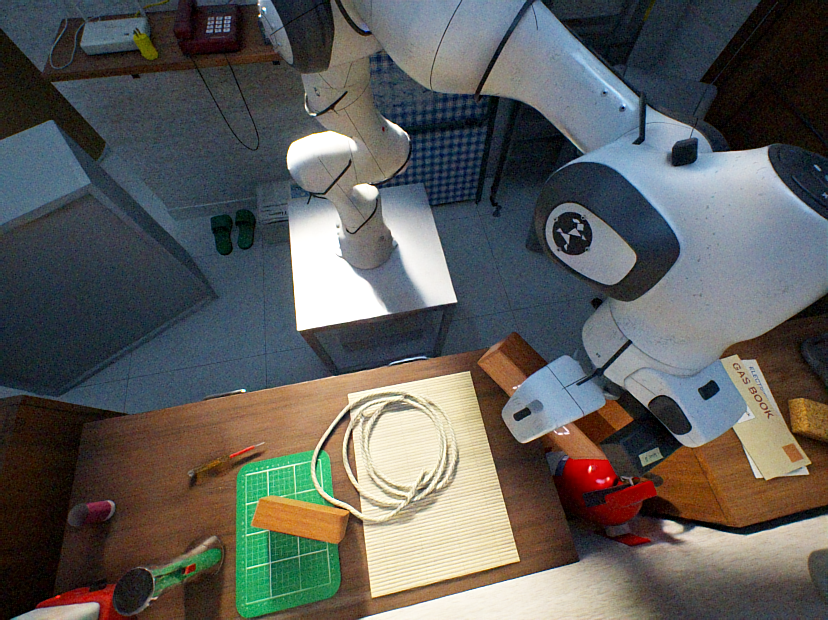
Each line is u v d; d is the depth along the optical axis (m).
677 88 1.144
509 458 0.685
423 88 1.417
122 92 1.294
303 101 1.456
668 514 0.733
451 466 0.667
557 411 0.306
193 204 1.831
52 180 1.016
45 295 1.178
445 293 0.978
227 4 1.063
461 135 1.620
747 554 0.510
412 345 1.405
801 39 1.092
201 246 1.832
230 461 0.671
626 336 0.268
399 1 0.275
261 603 0.582
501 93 0.342
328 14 0.360
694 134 0.273
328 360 1.200
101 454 0.671
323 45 0.377
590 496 0.621
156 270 1.391
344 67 0.503
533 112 1.543
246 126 1.505
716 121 1.384
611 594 0.480
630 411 0.323
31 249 1.054
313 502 0.644
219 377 1.553
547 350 1.641
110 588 0.556
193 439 0.686
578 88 0.314
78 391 1.514
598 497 0.619
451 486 0.658
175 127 1.449
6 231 0.967
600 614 0.436
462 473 0.668
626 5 1.308
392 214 1.087
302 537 0.568
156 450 0.676
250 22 1.092
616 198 0.225
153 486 0.651
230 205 1.871
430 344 1.408
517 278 1.797
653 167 0.220
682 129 0.275
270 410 0.712
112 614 0.526
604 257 0.240
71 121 1.870
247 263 1.796
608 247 0.234
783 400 0.664
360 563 0.610
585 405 0.311
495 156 1.943
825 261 0.175
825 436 0.612
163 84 1.296
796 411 0.640
